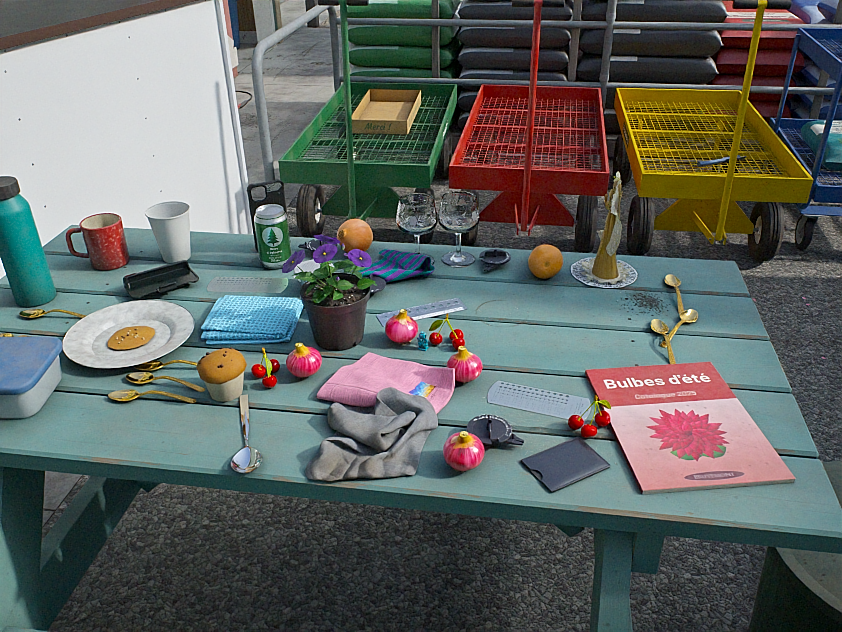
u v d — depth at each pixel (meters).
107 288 1.503
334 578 1.800
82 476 2.110
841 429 2.234
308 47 6.772
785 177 2.788
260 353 1.299
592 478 1.029
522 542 1.886
